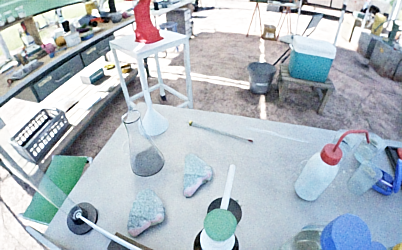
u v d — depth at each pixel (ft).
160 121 1.702
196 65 8.553
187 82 4.893
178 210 1.162
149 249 0.937
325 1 17.626
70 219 1.055
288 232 1.001
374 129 5.005
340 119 5.461
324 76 5.066
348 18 11.639
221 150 1.533
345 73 7.961
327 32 13.835
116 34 14.117
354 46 10.864
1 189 3.747
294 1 10.306
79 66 4.192
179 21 10.382
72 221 1.014
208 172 1.298
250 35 12.048
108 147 1.591
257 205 1.160
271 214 1.103
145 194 1.131
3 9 3.459
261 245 0.961
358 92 6.673
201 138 1.642
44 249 2.806
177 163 1.451
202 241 0.657
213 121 1.800
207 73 7.918
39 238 0.817
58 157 2.861
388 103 6.047
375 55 8.256
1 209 3.285
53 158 2.846
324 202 1.116
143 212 1.038
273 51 9.804
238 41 11.052
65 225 1.043
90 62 4.527
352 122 5.321
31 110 6.593
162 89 6.223
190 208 1.171
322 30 14.242
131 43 3.992
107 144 1.618
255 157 1.461
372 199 1.061
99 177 1.354
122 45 3.943
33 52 3.836
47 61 3.364
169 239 1.018
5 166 3.632
